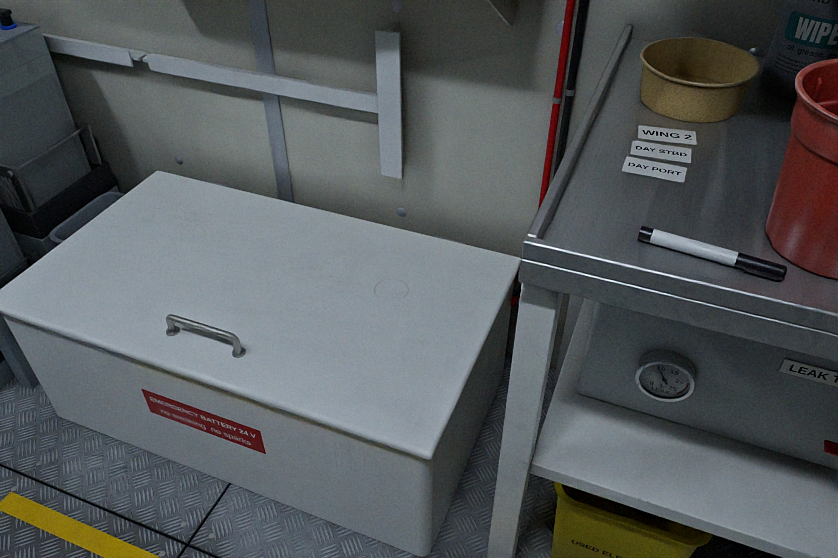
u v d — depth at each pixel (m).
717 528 0.862
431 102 1.312
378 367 1.157
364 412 1.084
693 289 0.613
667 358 0.882
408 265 1.365
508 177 1.349
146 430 1.380
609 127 0.871
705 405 0.931
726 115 0.879
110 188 1.743
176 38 1.453
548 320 0.729
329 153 1.486
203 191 1.572
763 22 1.015
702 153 0.821
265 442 1.220
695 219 0.717
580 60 1.153
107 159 1.785
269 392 1.116
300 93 1.368
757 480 0.905
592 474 0.913
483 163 1.352
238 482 1.365
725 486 0.899
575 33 1.110
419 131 1.363
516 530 1.008
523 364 0.785
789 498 0.885
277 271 1.352
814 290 0.631
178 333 1.220
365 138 1.425
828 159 0.577
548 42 1.155
